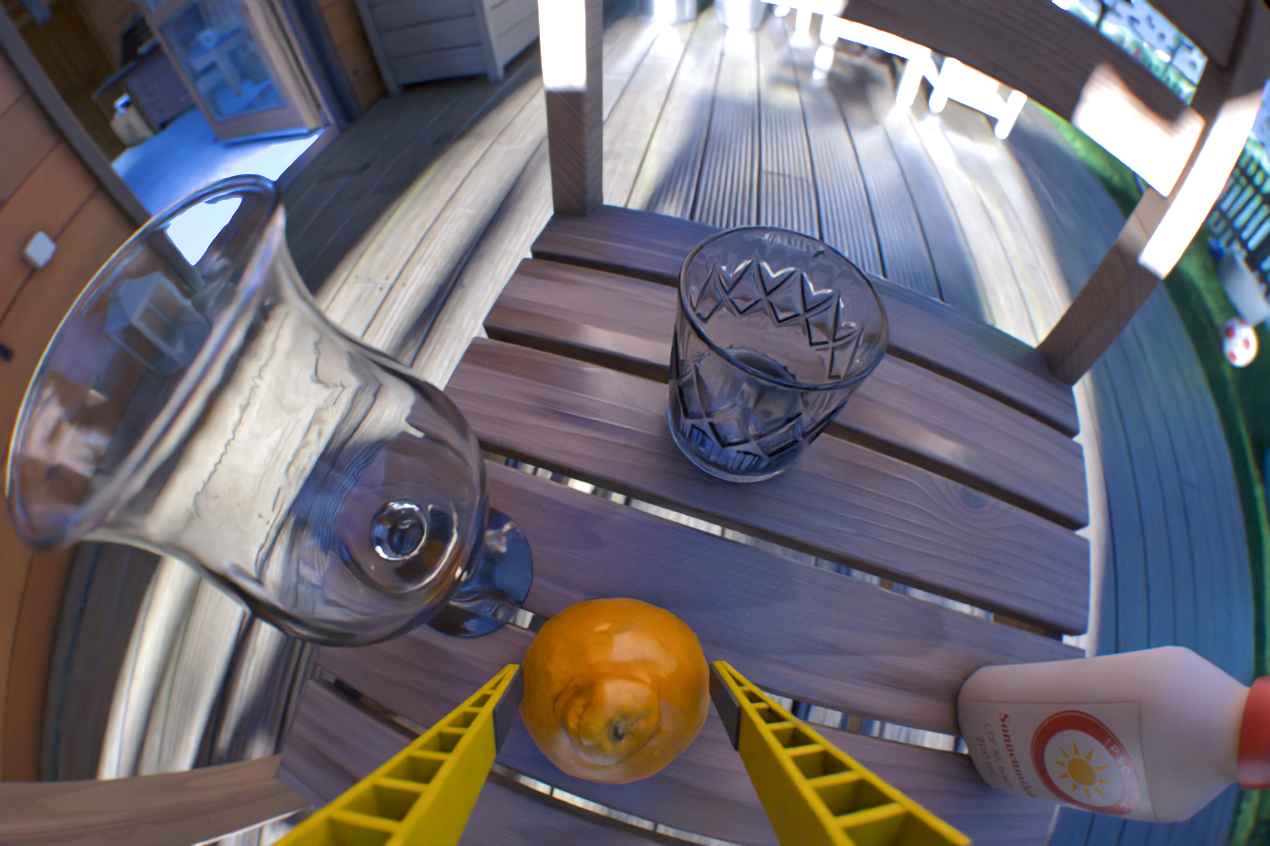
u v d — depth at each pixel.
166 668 0.619
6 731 0.428
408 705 0.188
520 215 0.957
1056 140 1.225
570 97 0.222
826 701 0.175
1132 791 0.058
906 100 1.174
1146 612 0.493
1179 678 0.054
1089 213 0.971
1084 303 0.188
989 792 0.144
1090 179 1.093
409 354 0.822
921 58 0.986
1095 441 0.645
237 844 0.495
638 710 0.113
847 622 0.187
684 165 1.000
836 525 0.205
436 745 0.088
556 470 0.236
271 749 0.566
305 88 1.150
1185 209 0.085
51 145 0.386
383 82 1.380
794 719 0.089
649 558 0.206
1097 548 0.567
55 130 0.376
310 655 0.625
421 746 0.083
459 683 0.191
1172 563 0.512
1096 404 0.677
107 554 0.720
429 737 0.086
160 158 1.800
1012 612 0.179
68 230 0.534
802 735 0.083
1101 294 0.170
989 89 1.026
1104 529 0.576
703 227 0.285
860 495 0.209
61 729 0.552
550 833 0.163
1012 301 0.795
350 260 0.958
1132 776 0.059
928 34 0.122
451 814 0.070
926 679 0.172
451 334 0.832
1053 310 0.782
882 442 0.222
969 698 0.154
